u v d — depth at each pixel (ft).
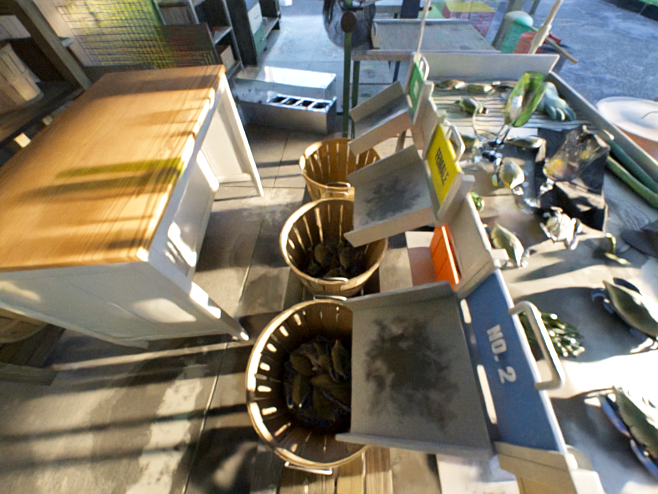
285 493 2.541
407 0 6.612
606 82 10.237
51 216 2.116
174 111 3.176
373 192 2.890
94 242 1.937
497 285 1.379
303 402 2.684
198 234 4.761
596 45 12.956
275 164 7.281
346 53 5.160
